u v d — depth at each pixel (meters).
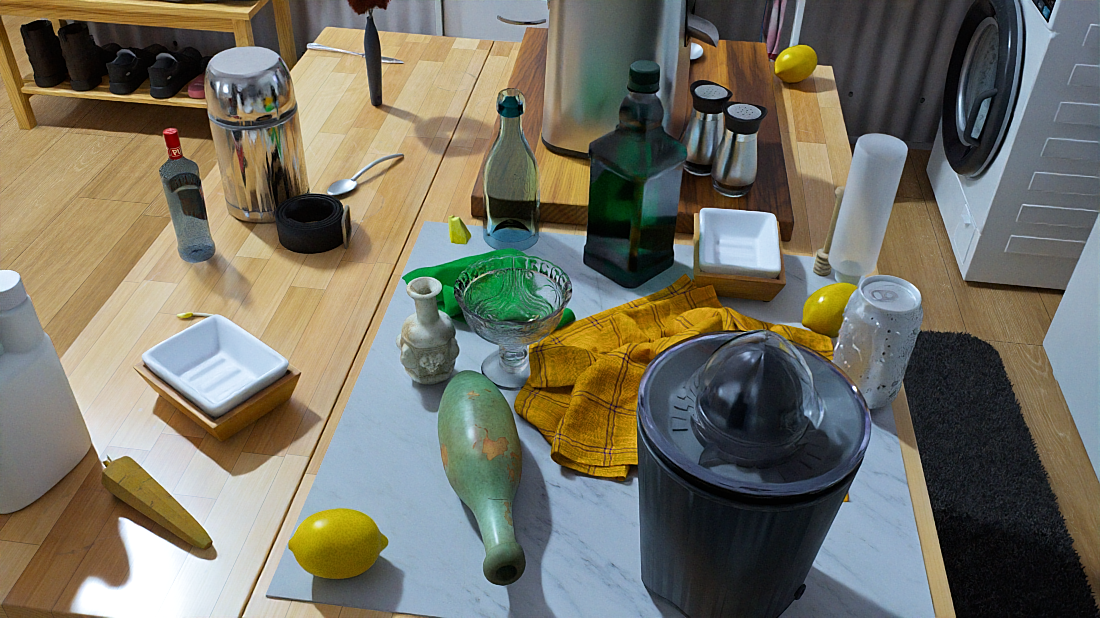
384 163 1.285
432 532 0.810
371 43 1.348
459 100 1.435
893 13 2.994
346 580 0.771
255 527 0.812
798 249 1.153
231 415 0.862
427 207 1.205
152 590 0.761
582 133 1.222
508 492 0.787
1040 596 1.850
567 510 0.831
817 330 1.000
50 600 0.752
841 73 3.117
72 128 3.212
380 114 1.393
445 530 0.812
